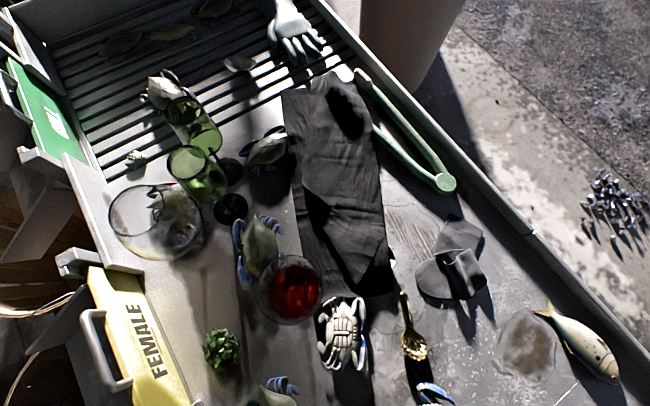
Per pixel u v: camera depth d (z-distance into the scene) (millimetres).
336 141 691
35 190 741
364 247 583
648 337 1357
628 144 1719
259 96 738
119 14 821
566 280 579
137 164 659
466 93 1826
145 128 700
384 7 1268
